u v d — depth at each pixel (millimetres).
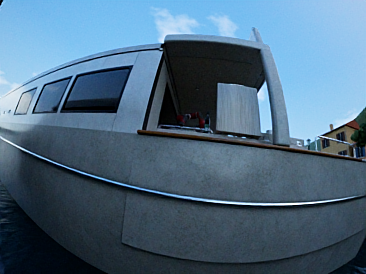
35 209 1335
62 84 1989
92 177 1183
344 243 617
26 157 1481
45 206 1280
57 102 3371
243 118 1309
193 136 1163
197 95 2767
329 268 611
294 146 1220
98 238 1116
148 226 1051
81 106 3594
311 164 968
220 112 1356
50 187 1279
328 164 923
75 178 1252
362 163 775
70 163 1303
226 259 893
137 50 1666
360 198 674
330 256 655
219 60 1740
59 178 1284
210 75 2102
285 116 1098
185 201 1070
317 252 728
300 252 761
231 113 1339
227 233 957
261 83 2062
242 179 1051
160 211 1073
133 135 1265
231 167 1087
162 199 1096
